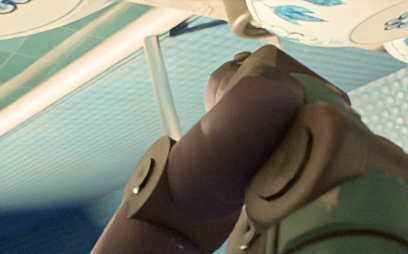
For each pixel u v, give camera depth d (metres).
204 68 0.922
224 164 0.064
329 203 0.052
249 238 0.077
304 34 0.297
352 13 0.271
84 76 0.844
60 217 1.948
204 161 0.065
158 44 0.762
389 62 1.144
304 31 0.293
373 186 0.053
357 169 0.055
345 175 0.054
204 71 0.935
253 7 0.292
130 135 1.199
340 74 1.142
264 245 0.055
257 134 0.061
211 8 0.478
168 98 0.745
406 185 0.056
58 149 1.168
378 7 0.266
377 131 1.282
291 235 0.052
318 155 0.055
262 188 0.060
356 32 0.289
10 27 0.200
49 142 1.106
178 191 0.068
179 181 0.068
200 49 0.842
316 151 0.056
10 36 0.206
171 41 0.789
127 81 0.895
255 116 0.061
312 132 0.058
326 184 0.054
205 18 0.745
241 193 0.066
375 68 1.161
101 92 0.913
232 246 0.081
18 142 1.059
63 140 1.116
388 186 0.054
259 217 0.059
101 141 1.189
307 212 0.053
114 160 1.378
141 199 0.070
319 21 0.280
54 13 0.198
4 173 1.247
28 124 0.982
